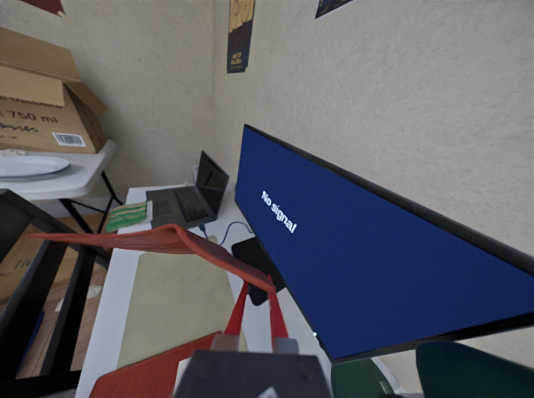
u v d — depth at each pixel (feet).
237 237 1.744
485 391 0.218
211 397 0.166
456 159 0.752
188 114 3.928
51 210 3.429
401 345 0.485
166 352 0.827
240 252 1.524
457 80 0.715
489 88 0.649
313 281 0.802
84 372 0.722
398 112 0.910
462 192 0.752
